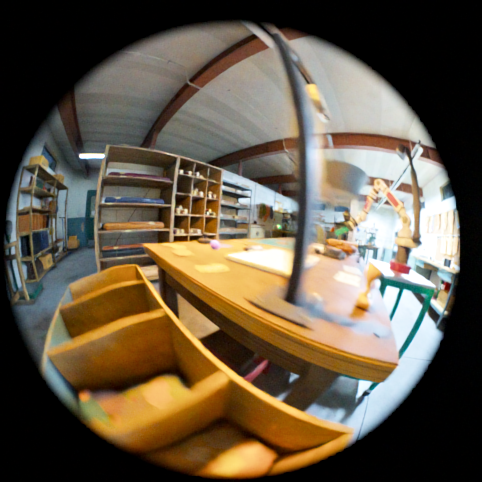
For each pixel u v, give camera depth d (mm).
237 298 227
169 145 3049
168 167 2019
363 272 388
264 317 178
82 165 2238
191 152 3607
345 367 94
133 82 710
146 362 274
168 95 1242
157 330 298
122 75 481
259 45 323
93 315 315
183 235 2122
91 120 1048
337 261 550
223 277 313
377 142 1193
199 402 129
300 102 143
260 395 131
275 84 1031
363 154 1948
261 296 226
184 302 1679
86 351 155
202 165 2157
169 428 90
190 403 116
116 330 221
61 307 220
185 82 1023
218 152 3640
